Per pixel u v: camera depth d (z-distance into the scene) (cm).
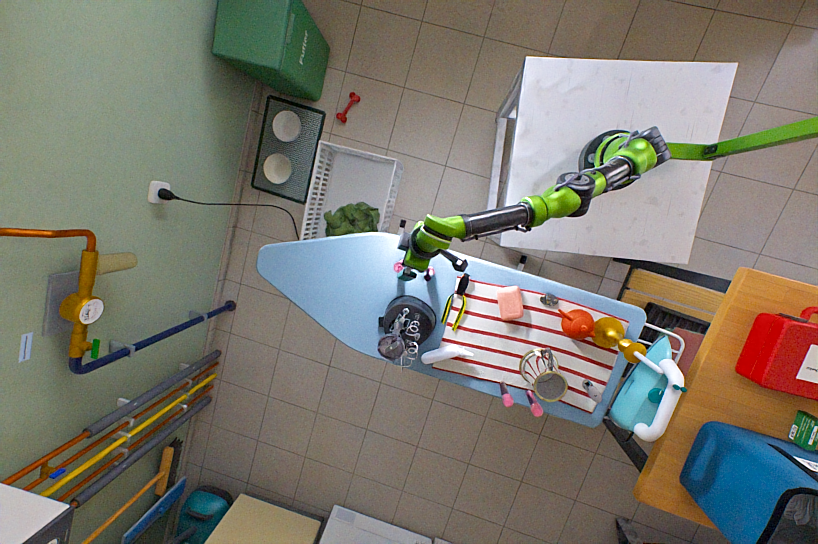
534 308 108.4
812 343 94.8
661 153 89.7
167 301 171.8
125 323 151.0
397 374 210.8
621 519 207.0
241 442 230.2
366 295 113.8
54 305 118.7
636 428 103.8
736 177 175.1
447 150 188.2
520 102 115.1
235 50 141.7
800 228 175.6
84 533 167.6
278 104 194.0
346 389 216.0
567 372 110.3
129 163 130.6
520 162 117.9
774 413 107.3
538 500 213.0
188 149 155.8
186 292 183.6
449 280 110.1
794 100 167.9
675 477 113.6
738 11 165.0
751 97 169.4
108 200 127.0
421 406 212.2
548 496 211.9
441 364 114.4
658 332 165.9
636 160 84.3
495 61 178.9
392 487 222.8
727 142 95.1
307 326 212.5
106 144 120.5
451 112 185.0
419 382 210.0
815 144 169.7
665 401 96.8
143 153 134.9
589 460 205.6
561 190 74.5
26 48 94.4
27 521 102.1
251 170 201.7
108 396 154.5
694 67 108.3
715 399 108.5
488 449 211.6
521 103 115.1
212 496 224.2
